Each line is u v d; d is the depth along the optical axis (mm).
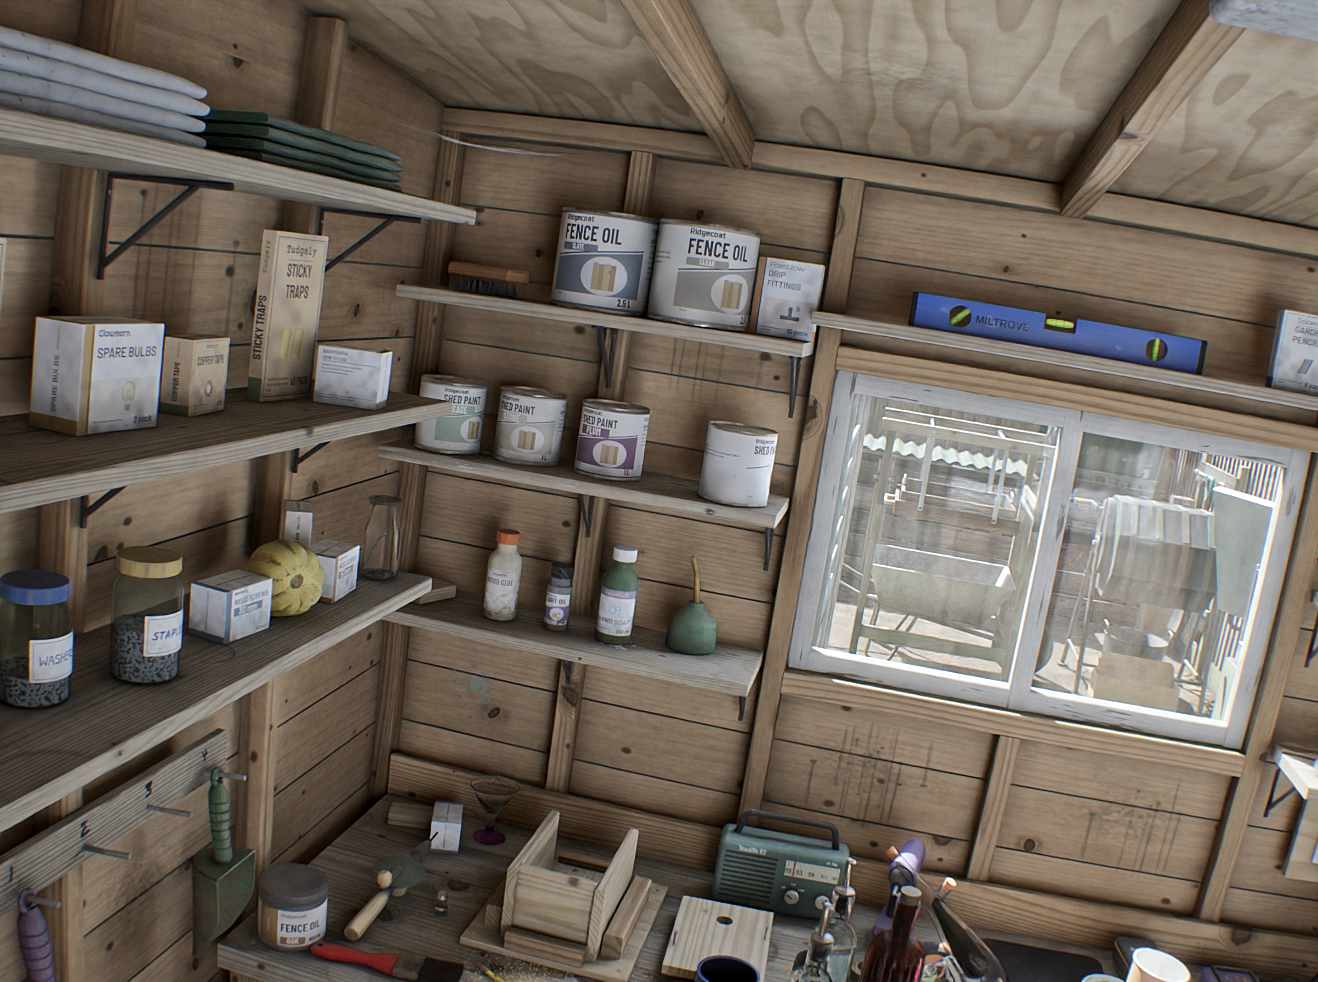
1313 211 1650
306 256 1383
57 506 1168
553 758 2130
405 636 2185
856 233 1899
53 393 996
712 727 2106
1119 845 1980
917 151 1803
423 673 2211
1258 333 1824
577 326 2060
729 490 1808
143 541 1380
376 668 2164
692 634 1933
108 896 1400
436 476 2152
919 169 1863
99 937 1389
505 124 1994
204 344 1187
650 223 1829
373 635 2126
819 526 2004
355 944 1675
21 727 963
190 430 1107
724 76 1539
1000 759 1961
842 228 1901
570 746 2125
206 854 1503
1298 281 1799
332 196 1180
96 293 1149
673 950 1731
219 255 1434
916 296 1757
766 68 1494
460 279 1958
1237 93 1218
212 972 1696
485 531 2146
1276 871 1926
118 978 1441
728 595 2072
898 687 2014
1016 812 2011
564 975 1686
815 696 2013
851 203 1893
